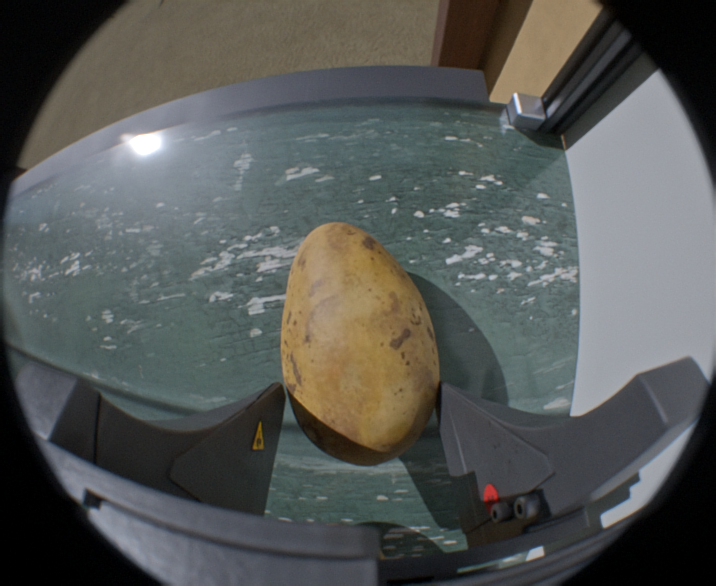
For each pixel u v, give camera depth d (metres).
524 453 0.059
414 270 0.178
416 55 1.035
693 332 0.070
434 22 1.038
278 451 0.180
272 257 0.185
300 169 0.186
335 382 0.116
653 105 0.079
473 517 0.081
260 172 0.189
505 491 0.064
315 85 0.192
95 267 0.199
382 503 0.173
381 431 0.113
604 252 0.141
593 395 0.142
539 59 0.488
